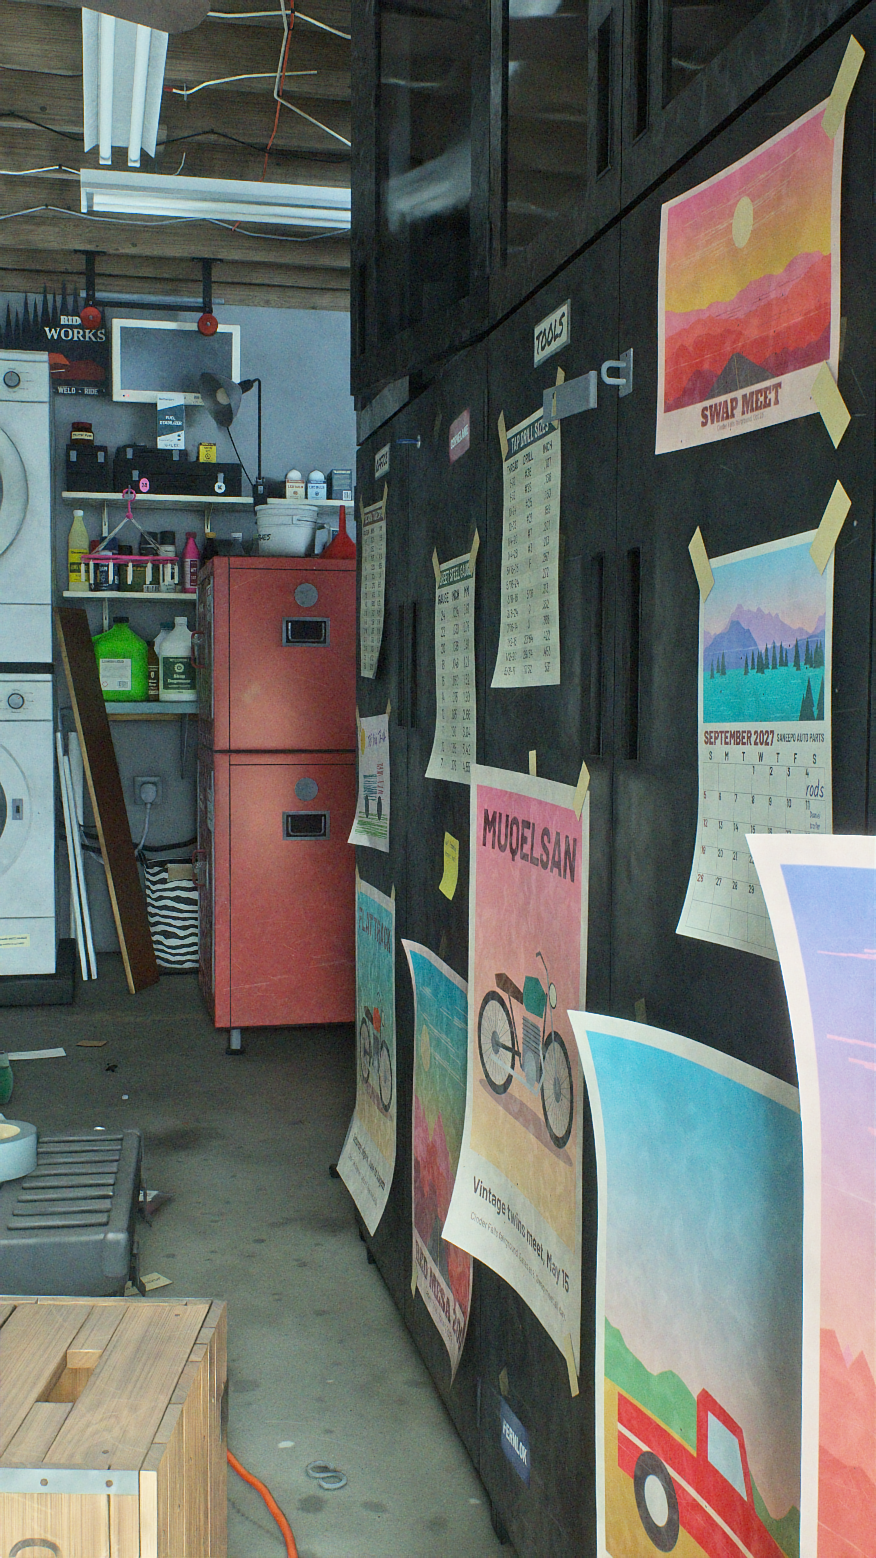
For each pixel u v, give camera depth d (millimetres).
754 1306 1074
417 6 2195
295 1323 2501
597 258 1395
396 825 2348
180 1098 3842
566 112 1761
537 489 1580
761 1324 1063
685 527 1193
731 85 1101
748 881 1075
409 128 2207
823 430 967
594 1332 1430
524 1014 1638
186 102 4259
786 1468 1026
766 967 1056
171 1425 1178
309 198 4464
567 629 1493
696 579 1173
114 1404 1215
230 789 4203
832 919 851
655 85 1248
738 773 1095
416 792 2200
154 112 3684
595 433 1404
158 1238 2878
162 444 5596
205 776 4528
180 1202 3077
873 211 903
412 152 2207
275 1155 3385
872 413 906
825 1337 884
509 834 1676
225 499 5595
